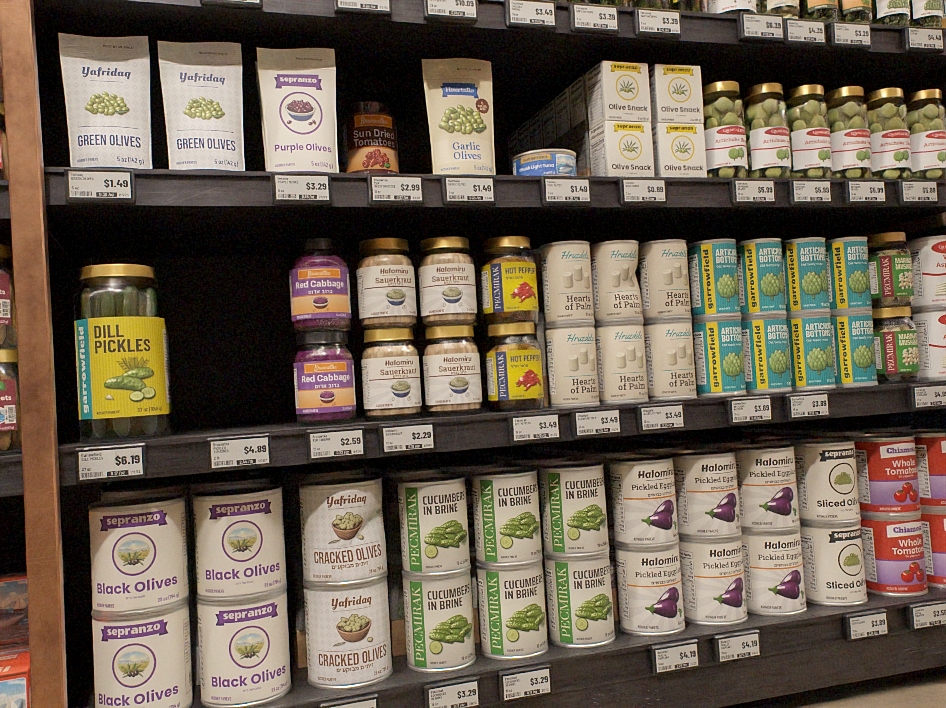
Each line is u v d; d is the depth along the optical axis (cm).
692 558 119.4
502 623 108.9
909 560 127.4
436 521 106.2
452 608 106.3
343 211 108.2
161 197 96.7
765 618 120.1
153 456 95.1
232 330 138.6
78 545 130.4
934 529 131.5
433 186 106.4
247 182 99.6
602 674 110.0
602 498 114.1
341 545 102.7
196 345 136.8
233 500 99.0
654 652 111.1
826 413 120.9
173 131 100.3
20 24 87.5
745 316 124.0
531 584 109.7
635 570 115.7
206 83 101.9
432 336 109.3
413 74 125.3
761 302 122.7
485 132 112.1
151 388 97.9
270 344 140.3
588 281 114.6
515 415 107.0
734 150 121.7
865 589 125.8
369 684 102.8
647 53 123.1
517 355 110.4
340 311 104.8
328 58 106.8
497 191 108.9
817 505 125.3
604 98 115.9
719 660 113.9
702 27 119.2
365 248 107.8
